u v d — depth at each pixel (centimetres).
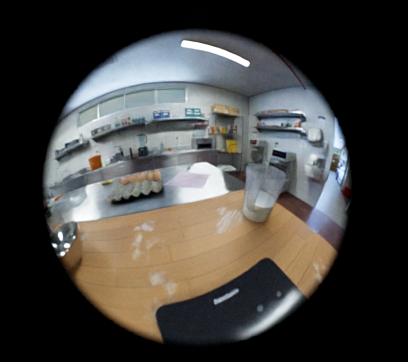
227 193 42.1
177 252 19.4
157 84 153.2
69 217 22.6
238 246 19.8
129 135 187.7
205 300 8.8
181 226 26.5
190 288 12.4
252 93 197.3
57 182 117.0
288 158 144.0
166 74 126.3
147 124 193.0
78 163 148.0
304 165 142.0
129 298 8.6
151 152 223.1
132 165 164.8
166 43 43.0
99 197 41.0
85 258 11.8
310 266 8.9
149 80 133.7
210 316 6.5
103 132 139.1
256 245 19.0
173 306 7.9
